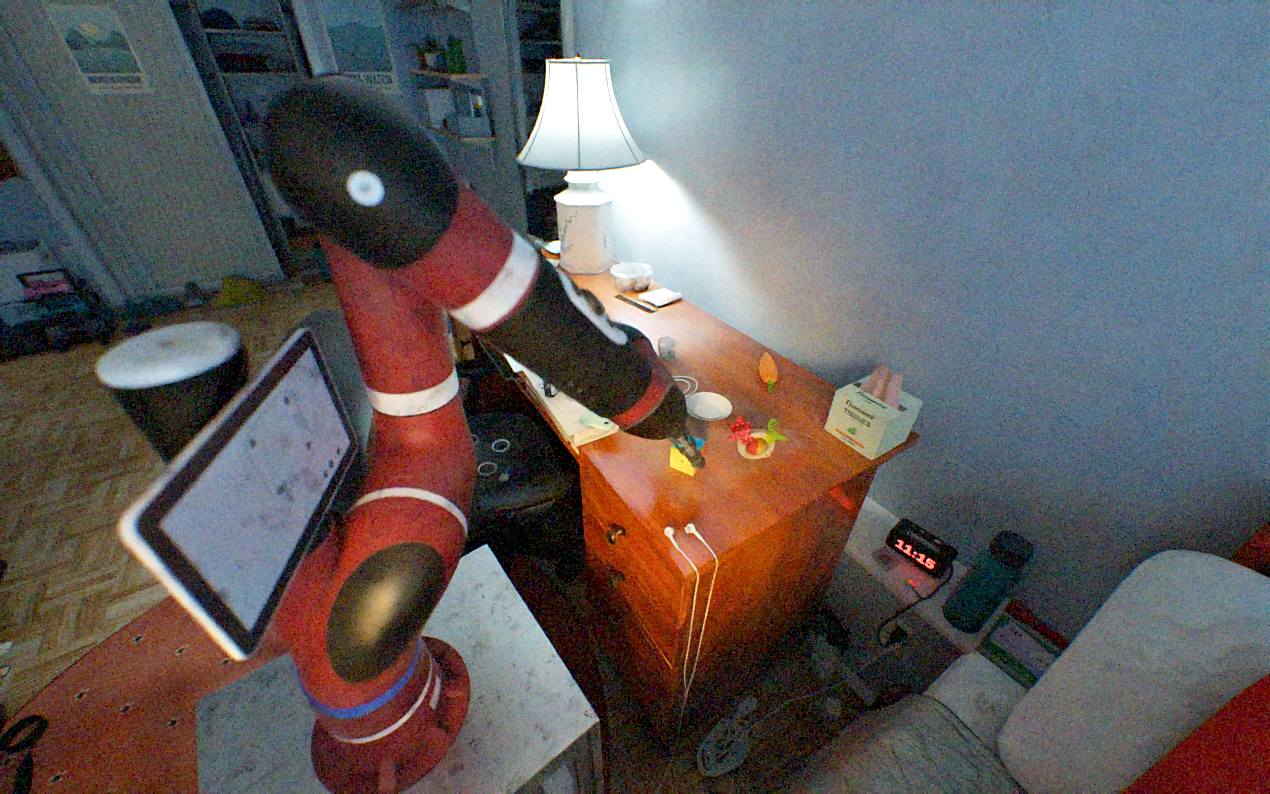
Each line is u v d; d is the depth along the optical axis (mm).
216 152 3085
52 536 1666
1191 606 633
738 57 1218
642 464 926
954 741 759
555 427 1178
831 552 1100
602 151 1431
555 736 673
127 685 1273
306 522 457
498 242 368
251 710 695
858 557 1133
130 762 1136
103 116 2761
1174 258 693
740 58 1213
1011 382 919
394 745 619
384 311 507
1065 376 845
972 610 947
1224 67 608
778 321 1374
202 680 1285
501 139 2727
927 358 1042
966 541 1094
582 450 957
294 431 447
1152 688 629
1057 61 734
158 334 357
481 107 2701
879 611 1156
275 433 419
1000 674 854
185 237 3203
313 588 470
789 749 1177
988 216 869
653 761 1154
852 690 1288
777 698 1270
